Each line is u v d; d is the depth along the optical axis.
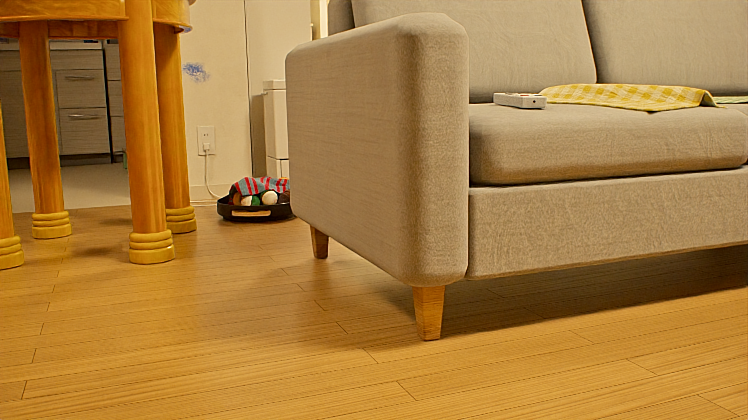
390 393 1.003
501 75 1.680
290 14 3.023
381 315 1.358
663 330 1.235
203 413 0.948
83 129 4.500
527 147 1.172
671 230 1.326
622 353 1.133
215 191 2.952
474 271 1.179
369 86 1.205
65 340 1.244
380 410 0.950
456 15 1.654
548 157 1.190
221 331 1.282
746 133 1.355
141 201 1.793
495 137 1.150
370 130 1.219
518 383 1.027
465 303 1.424
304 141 1.643
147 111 1.763
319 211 1.570
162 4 1.799
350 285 1.575
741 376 1.026
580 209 1.238
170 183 2.191
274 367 1.107
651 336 1.207
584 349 1.155
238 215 2.411
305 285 1.582
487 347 1.176
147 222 1.804
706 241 1.365
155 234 1.809
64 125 4.453
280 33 3.021
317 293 1.517
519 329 1.261
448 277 1.147
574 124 1.206
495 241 1.183
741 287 1.487
